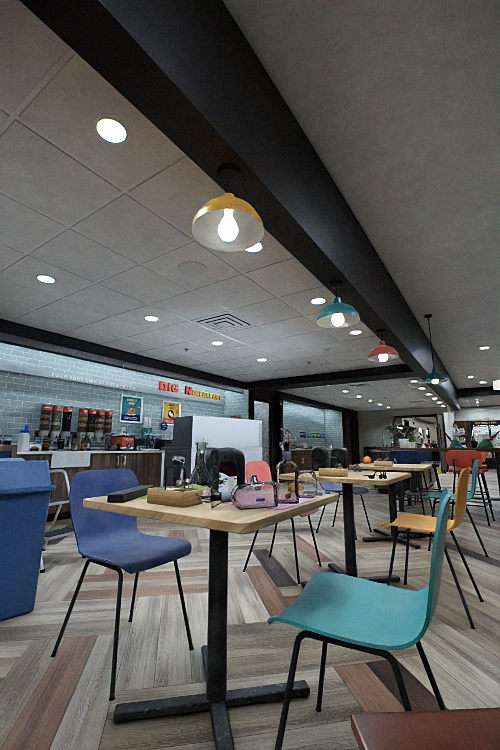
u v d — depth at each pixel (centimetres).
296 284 326.9
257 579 253.8
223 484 130.0
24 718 119.7
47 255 277.0
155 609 205.5
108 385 599.7
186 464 464.1
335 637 89.0
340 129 236.8
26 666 149.1
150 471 571.9
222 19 163.8
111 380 615.4
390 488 369.6
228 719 117.5
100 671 147.1
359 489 400.9
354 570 242.2
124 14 111.4
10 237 252.3
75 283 325.5
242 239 179.9
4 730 114.1
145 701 124.8
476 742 63.0
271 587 239.3
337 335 477.1
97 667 149.8
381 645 85.1
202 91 143.4
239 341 508.5
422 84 205.4
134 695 132.9
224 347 537.5
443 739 64.0
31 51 130.7
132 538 186.3
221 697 125.6
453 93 210.3
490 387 1258.4
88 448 487.2
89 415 545.8
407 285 469.3
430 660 155.2
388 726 67.4
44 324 436.4
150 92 132.0
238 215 173.0
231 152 160.1
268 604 213.2
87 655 158.4
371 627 96.7
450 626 184.9
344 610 106.9
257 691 130.8
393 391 962.4
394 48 186.3
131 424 639.8
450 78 201.4
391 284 439.9
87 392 575.4
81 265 292.7
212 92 149.5
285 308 384.2
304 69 198.1
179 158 183.5
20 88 144.8
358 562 291.0
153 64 121.9
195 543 347.5
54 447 480.2
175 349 549.4
